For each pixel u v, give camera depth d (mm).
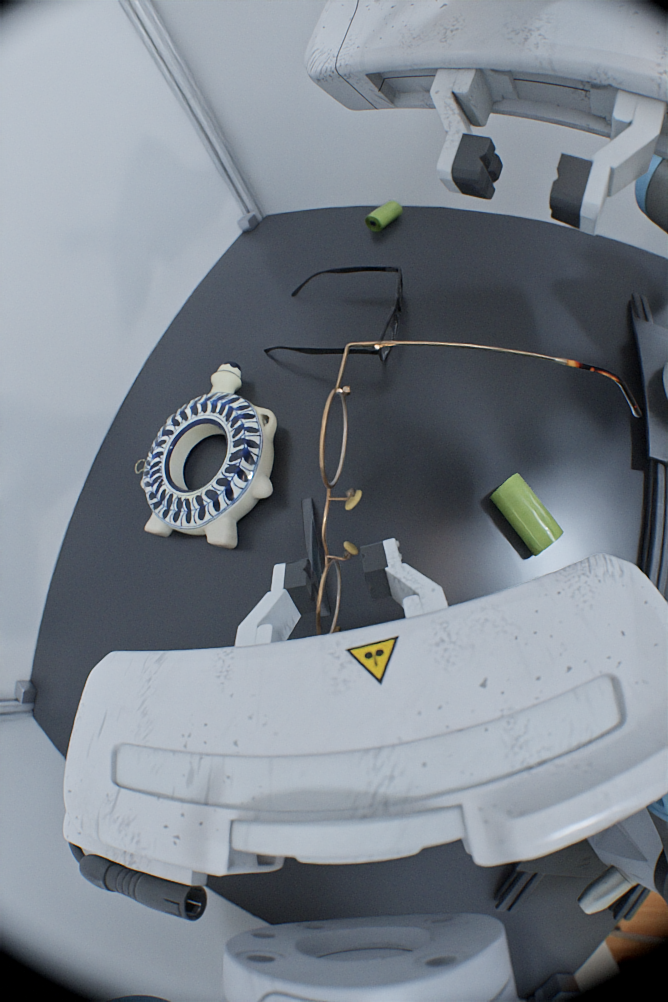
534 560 245
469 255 378
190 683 90
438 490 289
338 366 363
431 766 58
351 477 315
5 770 194
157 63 219
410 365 339
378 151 369
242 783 62
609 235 327
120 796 56
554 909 100
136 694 88
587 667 61
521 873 126
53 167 212
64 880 111
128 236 361
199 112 316
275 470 339
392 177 411
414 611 104
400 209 428
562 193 56
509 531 260
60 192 239
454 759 57
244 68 252
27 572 349
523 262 352
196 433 357
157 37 175
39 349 309
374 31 52
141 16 137
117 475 407
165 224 406
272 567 306
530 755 51
